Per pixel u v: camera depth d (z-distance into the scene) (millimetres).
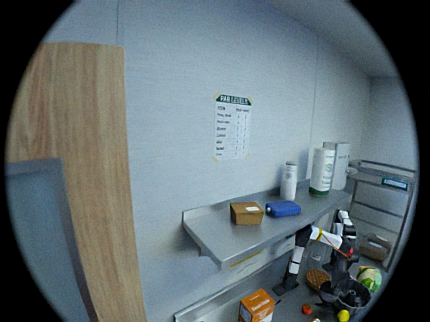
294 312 978
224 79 794
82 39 490
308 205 981
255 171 1012
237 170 937
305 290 1129
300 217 849
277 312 986
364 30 909
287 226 772
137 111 627
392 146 1725
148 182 696
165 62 645
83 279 378
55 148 314
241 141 912
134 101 615
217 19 719
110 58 336
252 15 808
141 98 626
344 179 1484
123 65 352
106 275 409
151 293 793
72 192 344
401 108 1588
